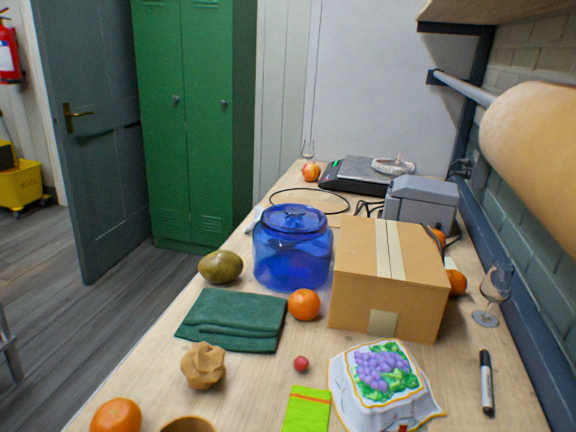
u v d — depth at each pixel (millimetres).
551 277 710
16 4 2650
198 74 2113
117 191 2385
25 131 3058
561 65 792
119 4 2154
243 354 640
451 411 561
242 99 2270
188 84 2150
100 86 2099
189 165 2350
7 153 2996
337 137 1698
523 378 627
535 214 311
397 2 1443
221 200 2391
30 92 2903
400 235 801
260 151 2632
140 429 482
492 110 446
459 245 1056
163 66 2144
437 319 662
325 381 599
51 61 1737
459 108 1532
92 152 2111
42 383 1596
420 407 546
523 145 327
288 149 2578
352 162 1503
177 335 665
